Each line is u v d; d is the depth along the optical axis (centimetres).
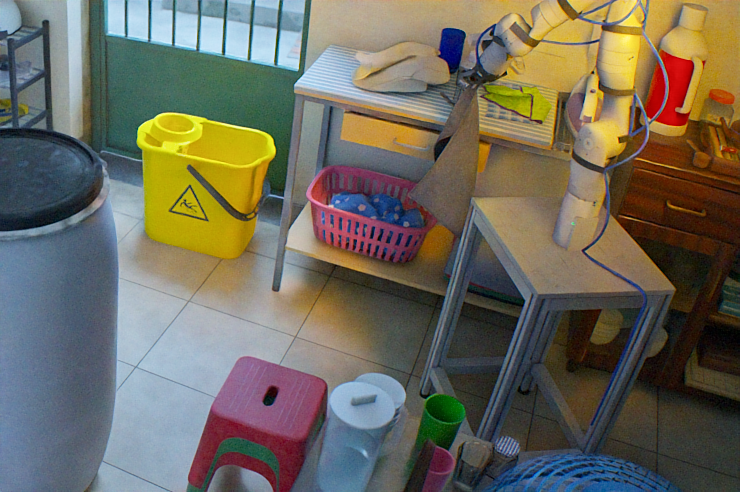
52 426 191.7
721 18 203.5
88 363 188.4
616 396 183.2
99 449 209.3
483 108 230.7
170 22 552.0
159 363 263.1
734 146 194.2
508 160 262.6
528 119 222.6
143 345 271.2
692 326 207.4
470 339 260.6
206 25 544.0
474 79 207.8
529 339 177.0
